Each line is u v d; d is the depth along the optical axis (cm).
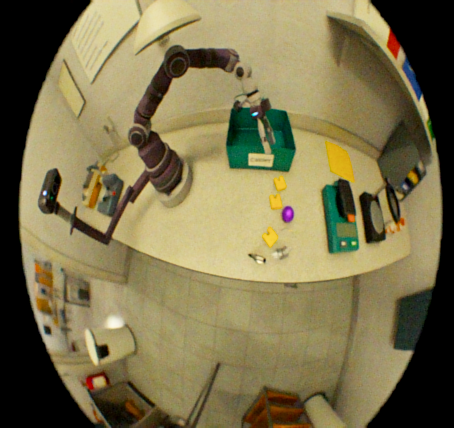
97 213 56.6
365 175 39.6
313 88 35.6
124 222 48.7
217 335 98.6
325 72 27.5
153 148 30.5
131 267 130.1
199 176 49.6
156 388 72.4
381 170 36.8
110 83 31.1
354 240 28.7
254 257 33.6
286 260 35.6
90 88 24.6
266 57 32.2
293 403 52.5
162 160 34.9
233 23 23.2
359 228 33.2
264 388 69.7
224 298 110.2
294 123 51.2
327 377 57.1
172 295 115.3
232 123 51.2
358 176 40.2
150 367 84.2
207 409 64.8
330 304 89.3
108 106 42.2
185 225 43.6
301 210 39.8
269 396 62.9
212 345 95.4
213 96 49.5
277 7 15.1
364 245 30.5
